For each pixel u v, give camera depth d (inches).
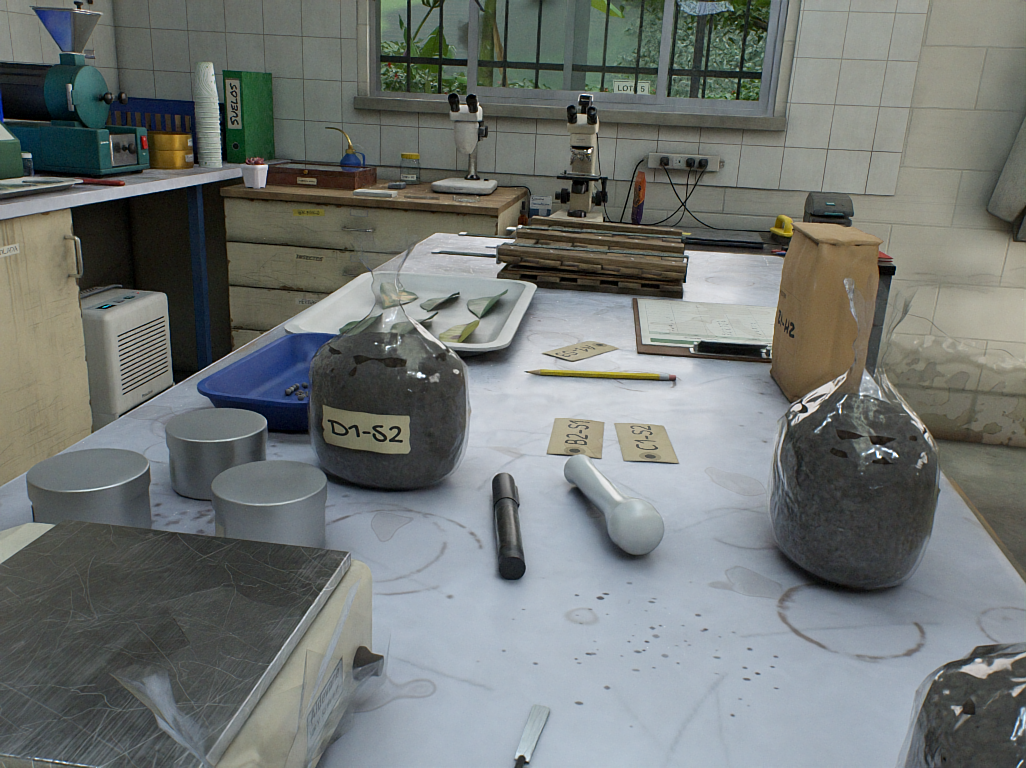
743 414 36.71
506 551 23.54
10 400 85.42
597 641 20.99
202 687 13.66
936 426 139.79
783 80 128.81
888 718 18.91
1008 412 137.56
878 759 17.72
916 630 22.13
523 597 22.65
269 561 17.27
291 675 14.75
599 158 135.41
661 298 57.26
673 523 26.99
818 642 21.41
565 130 134.98
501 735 17.80
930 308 134.85
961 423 139.09
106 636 14.78
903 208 131.38
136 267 150.93
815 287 36.42
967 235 131.17
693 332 48.53
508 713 18.43
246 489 23.35
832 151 130.34
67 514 23.06
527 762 17.05
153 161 117.46
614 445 32.78
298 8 135.69
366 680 19.23
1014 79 124.59
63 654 14.29
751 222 135.05
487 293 55.32
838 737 18.26
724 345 44.68
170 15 138.85
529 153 136.73
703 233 122.06
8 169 93.50
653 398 38.12
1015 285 132.19
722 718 18.62
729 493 29.25
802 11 125.74
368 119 138.87
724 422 35.69
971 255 131.88
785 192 133.12
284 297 122.67
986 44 123.86
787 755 17.68
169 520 25.70
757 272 67.57
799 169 131.69
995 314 133.75
